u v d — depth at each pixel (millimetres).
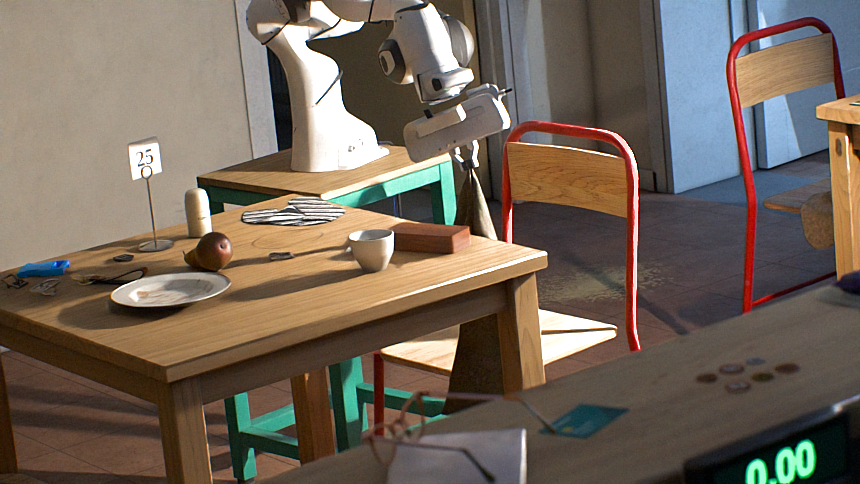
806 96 8061
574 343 4857
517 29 7760
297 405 5072
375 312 4196
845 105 5335
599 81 7961
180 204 7096
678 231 7357
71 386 6438
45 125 6793
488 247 4477
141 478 5697
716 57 7825
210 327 4148
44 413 6238
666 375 2525
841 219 5398
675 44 7710
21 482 4374
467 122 4577
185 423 4012
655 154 7816
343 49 8321
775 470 2057
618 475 2259
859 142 5327
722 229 7331
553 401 2480
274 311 4205
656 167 7827
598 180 4955
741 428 2349
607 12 7853
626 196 4889
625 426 2387
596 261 7123
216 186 5376
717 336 2636
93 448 5936
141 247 4695
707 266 6961
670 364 2559
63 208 6864
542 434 2387
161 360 3991
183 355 4006
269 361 4119
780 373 2496
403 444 2253
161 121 7019
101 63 6874
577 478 2262
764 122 7936
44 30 6750
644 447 2324
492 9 7741
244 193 5309
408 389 6146
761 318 2683
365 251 4364
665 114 7744
